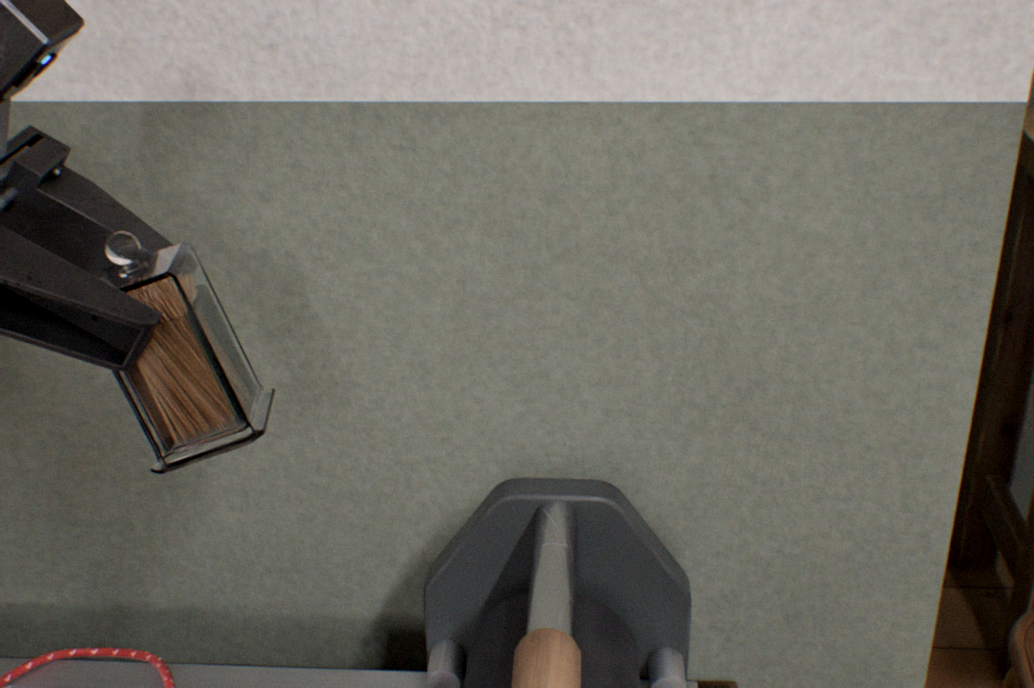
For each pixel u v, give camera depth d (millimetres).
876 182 695
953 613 2111
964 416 758
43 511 841
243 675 729
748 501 797
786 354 747
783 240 714
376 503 819
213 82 696
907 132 681
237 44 685
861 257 716
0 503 841
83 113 710
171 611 873
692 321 742
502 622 640
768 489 792
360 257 738
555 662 554
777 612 836
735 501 798
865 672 854
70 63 697
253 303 758
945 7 649
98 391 794
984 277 716
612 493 678
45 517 844
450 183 713
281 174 718
